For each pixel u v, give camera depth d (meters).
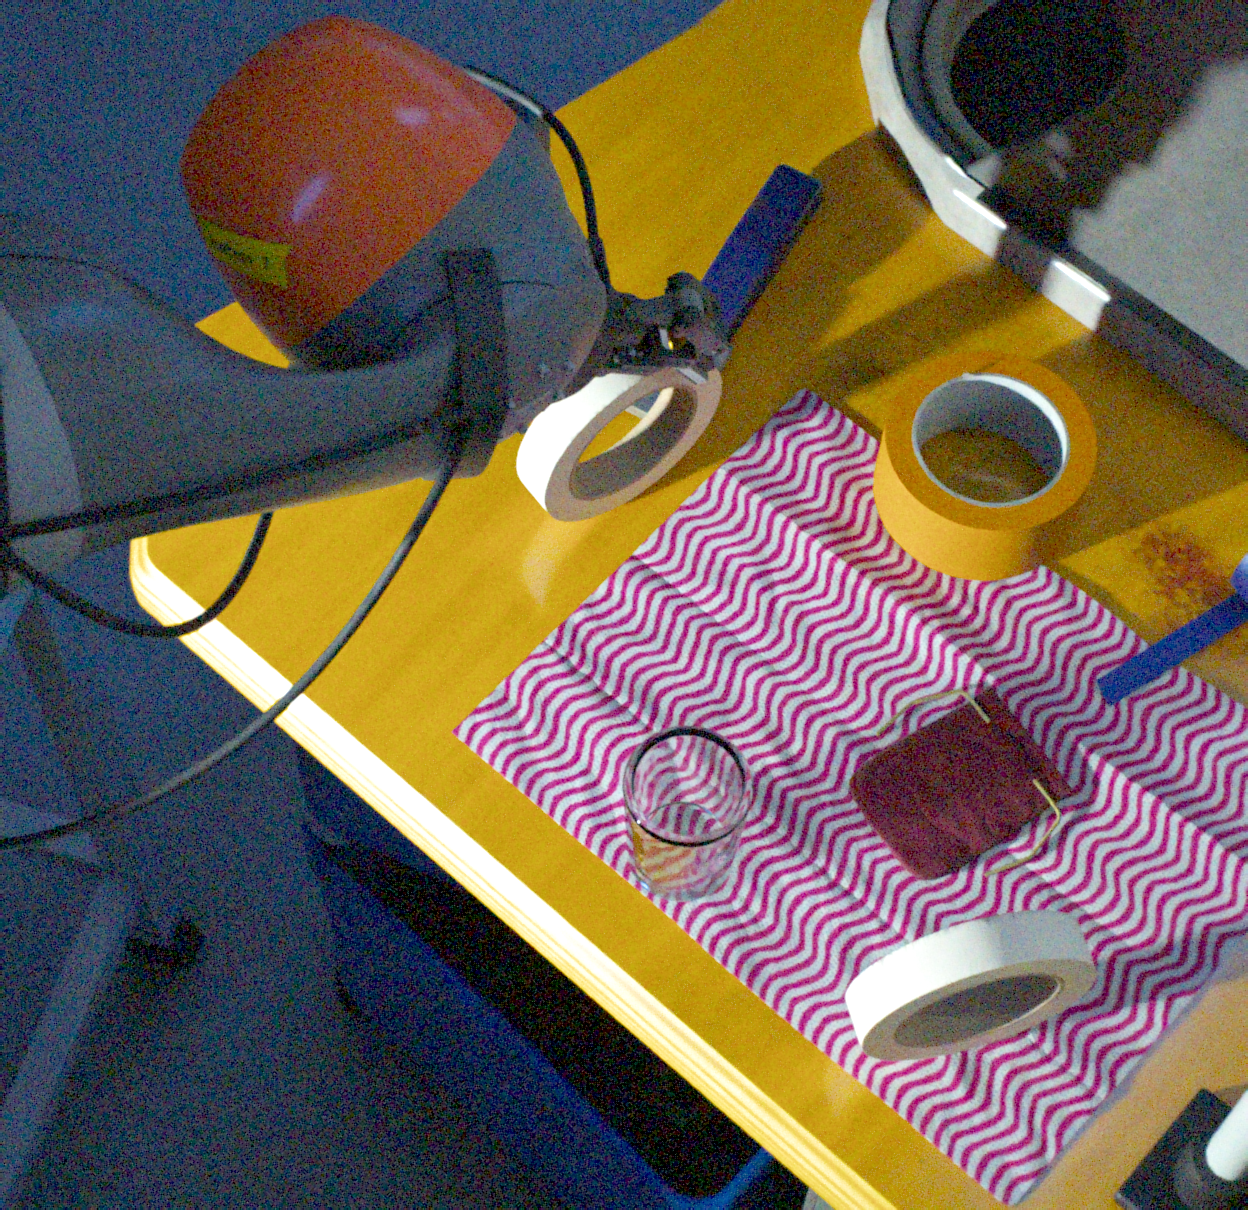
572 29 2.700
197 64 2.669
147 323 0.941
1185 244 1.367
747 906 1.297
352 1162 2.151
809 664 1.359
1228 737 1.345
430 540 1.390
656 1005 1.275
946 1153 1.242
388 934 1.877
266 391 0.957
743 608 1.373
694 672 1.356
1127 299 1.424
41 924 2.241
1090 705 1.351
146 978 2.220
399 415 0.984
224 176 0.996
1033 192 1.428
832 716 1.346
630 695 1.348
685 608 1.372
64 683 1.744
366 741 1.335
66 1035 1.982
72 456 0.929
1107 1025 1.273
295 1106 2.172
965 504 1.346
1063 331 1.459
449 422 0.984
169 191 2.596
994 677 1.356
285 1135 2.161
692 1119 2.088
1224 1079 1.263
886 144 1.512
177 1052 2.191
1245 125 1.272
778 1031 1.269
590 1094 2.141
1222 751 1.342
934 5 1.535
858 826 1.318
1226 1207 1.202
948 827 1.313
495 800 1.322
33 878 2.260
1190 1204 1.217
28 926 2.240
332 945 2.237
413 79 0.998
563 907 1.296
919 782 1.323
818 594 1.378
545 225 1.017
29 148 2.617
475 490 1.404
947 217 1.485
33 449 0.918
